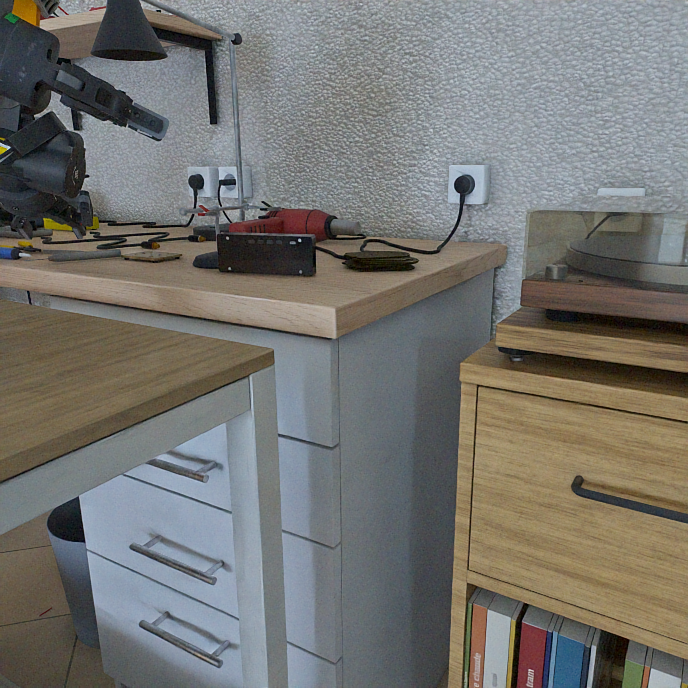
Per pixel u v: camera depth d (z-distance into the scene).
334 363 0.730
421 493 1.032
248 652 0.671
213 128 1.490
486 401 0.750
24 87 0.601
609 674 1.054
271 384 0.596
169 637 0.962
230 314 0.757
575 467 0.714
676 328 0.687
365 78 1.260
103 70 1.628
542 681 0.823
